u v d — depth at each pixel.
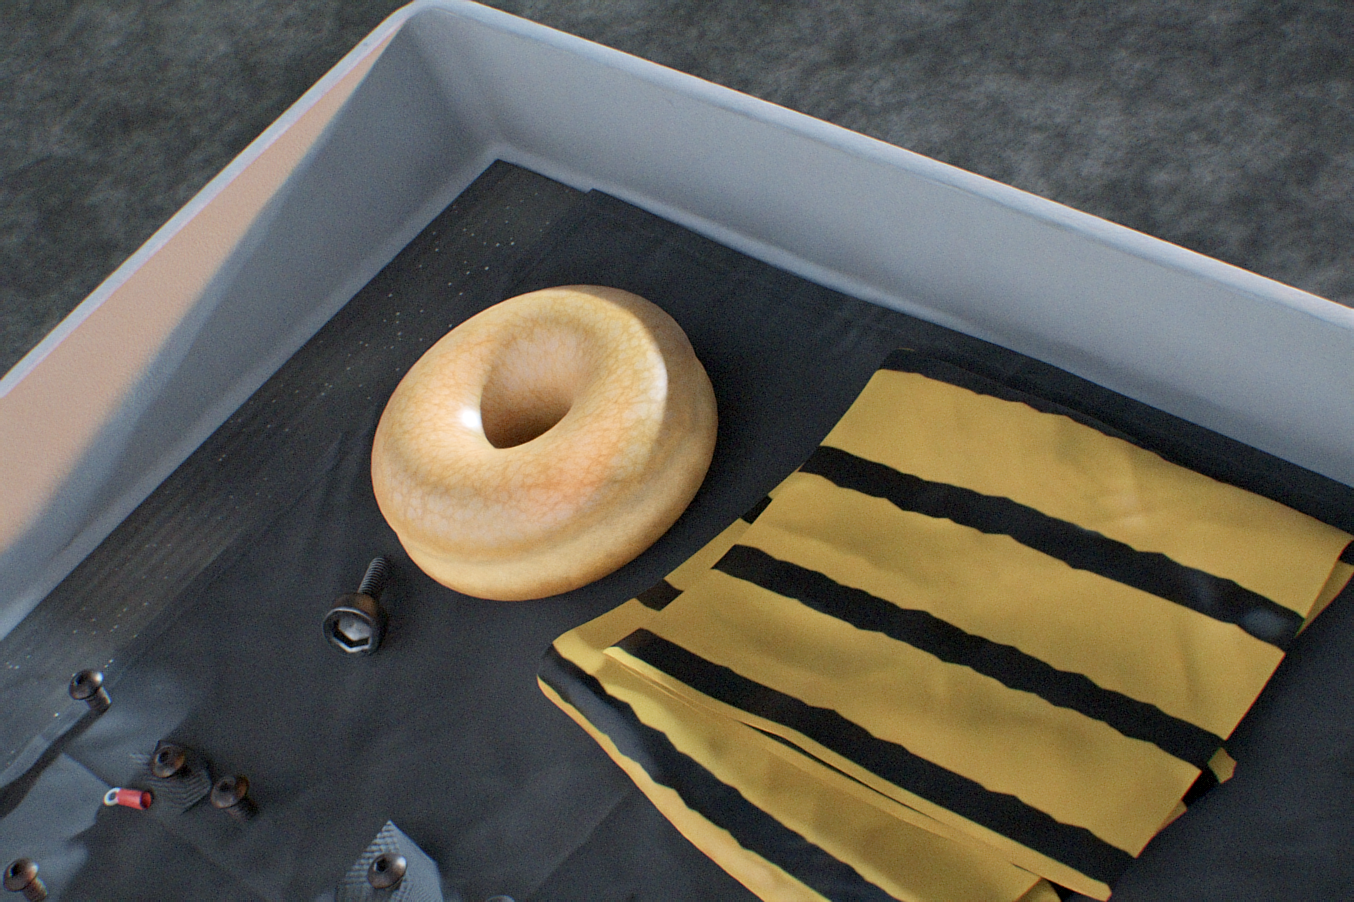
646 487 0.846
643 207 0.972
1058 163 2.224
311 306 0.994
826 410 0.878
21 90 2.828
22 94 2.822
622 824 0.803
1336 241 2.067
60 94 2.796
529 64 0.961
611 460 0.841
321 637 0.894
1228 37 2.247
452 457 0.859
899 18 2.405
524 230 0.986
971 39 2.355
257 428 0.970
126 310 0.949
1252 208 2.118
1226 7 2.270
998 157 2.252
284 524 0.933
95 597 0.945
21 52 2.874
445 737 0.848
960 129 2.289
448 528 0.849
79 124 2.749
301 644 0.895
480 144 1.017
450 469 0.855
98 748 0.897
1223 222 2.120
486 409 0.882
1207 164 2.165
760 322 0.913
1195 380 0.810
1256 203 2.120
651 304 0.881
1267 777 0.736
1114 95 2.251
